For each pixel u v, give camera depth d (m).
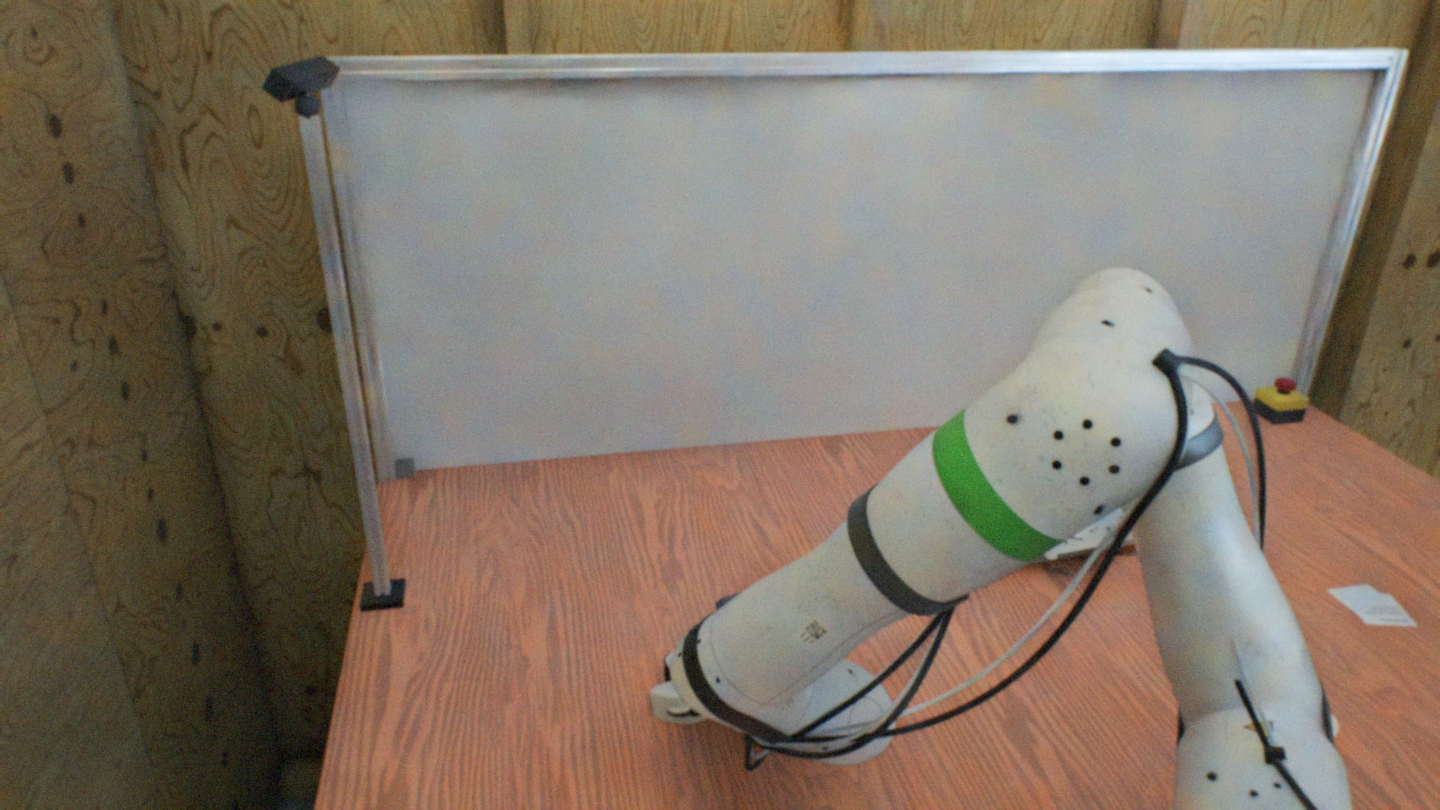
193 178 1.694
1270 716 0.871
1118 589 1.508
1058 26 1.891
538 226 1.661
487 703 1.268
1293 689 0.890
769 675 0.884
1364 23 2.019
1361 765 1.196
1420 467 2.581
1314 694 0.904
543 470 1.808
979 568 0.751
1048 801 1.140
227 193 1.715
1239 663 0.884
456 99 1.551
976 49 1.878
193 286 1.768
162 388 1.659
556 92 1.577
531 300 1.712
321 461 1.956
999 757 1.199
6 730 1.101
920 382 1.940
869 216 1.773
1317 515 1.709
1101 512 0.706
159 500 1.607
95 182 1.452
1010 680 0.788
